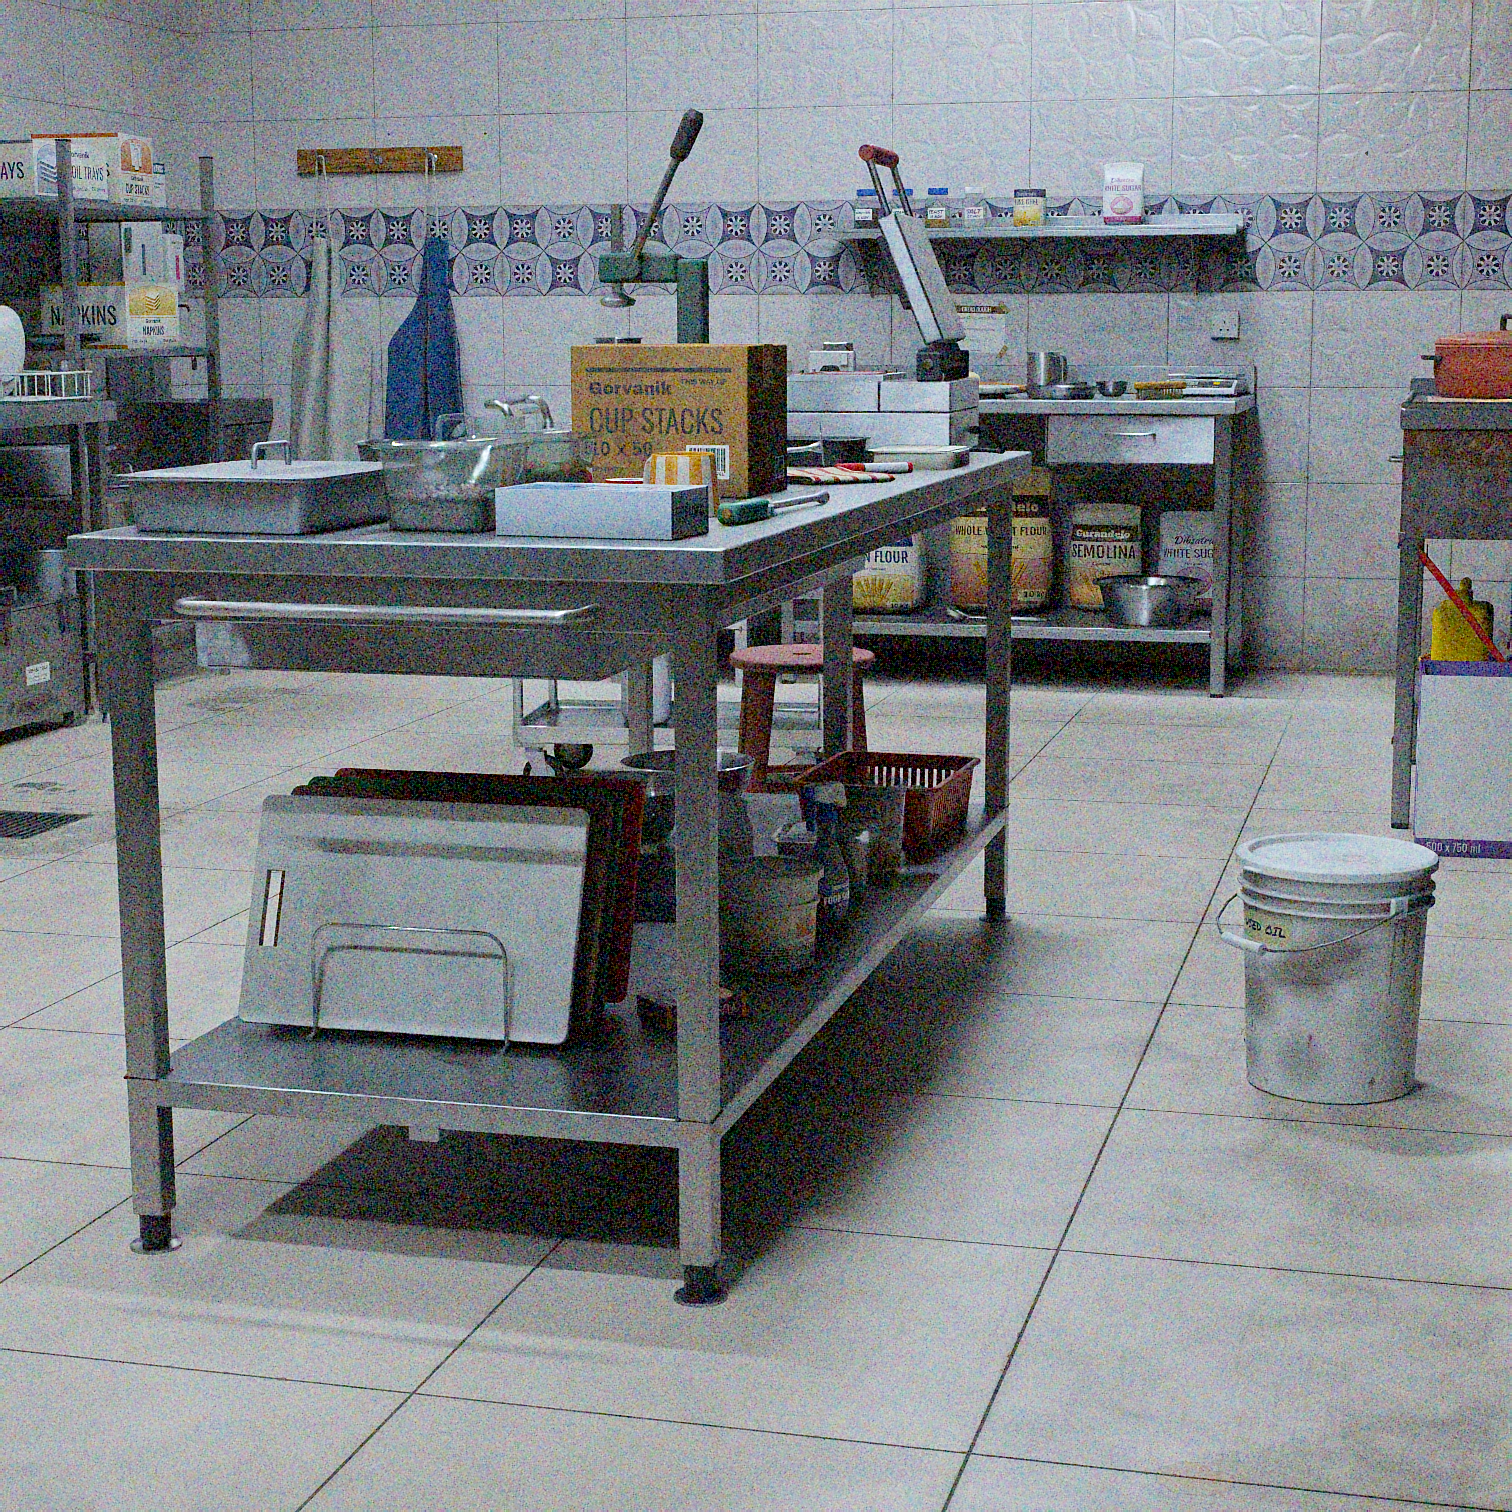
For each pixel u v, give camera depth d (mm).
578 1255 3190
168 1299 3052
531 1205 3370
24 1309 3023
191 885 5281
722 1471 2592
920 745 6964
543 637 3239
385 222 8951
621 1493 2544
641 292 8757
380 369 9041
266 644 3337
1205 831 5789
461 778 3580
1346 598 8321
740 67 8550
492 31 8746
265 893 3408
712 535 3016
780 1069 3302
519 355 8903
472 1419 2716
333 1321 2983
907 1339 2924
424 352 8916
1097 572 8238
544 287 8842
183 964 4636
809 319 8625
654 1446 2650
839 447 4378
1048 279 8403
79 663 7317
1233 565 8315
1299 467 8294
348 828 3393
